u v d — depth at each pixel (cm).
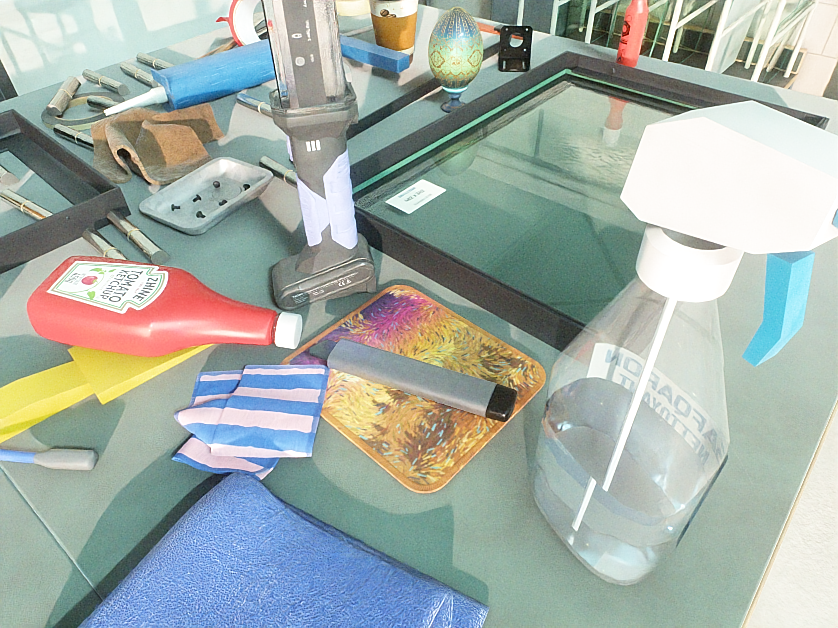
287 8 38.0
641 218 24.1
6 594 35.9
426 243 54.6
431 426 43.7
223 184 69.5
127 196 68.7
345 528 38.4
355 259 52.2
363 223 59.2
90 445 43.6
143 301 47.3
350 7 113.4
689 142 20.8
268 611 33.7
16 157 76.4
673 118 22.0
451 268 53.3
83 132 81.1
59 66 268.7
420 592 34.2
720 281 22.9
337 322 52.1
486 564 36.5
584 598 34.9
